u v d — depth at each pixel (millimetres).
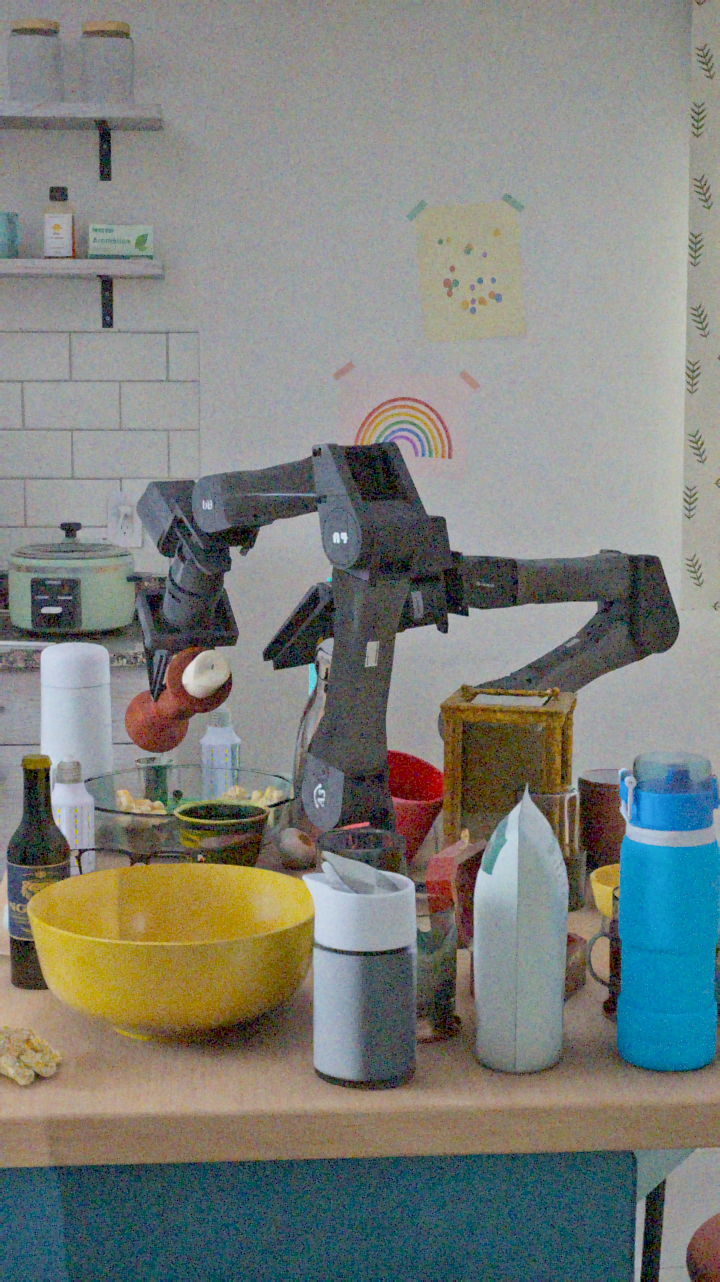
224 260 4129
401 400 4195
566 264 4184
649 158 4166
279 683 4262
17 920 1690
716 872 1499
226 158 4100
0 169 4068
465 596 2251
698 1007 1504
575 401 4226
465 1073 1502
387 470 1916
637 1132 1452
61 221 3979
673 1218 3347
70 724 2305
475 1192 1471
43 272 3887
